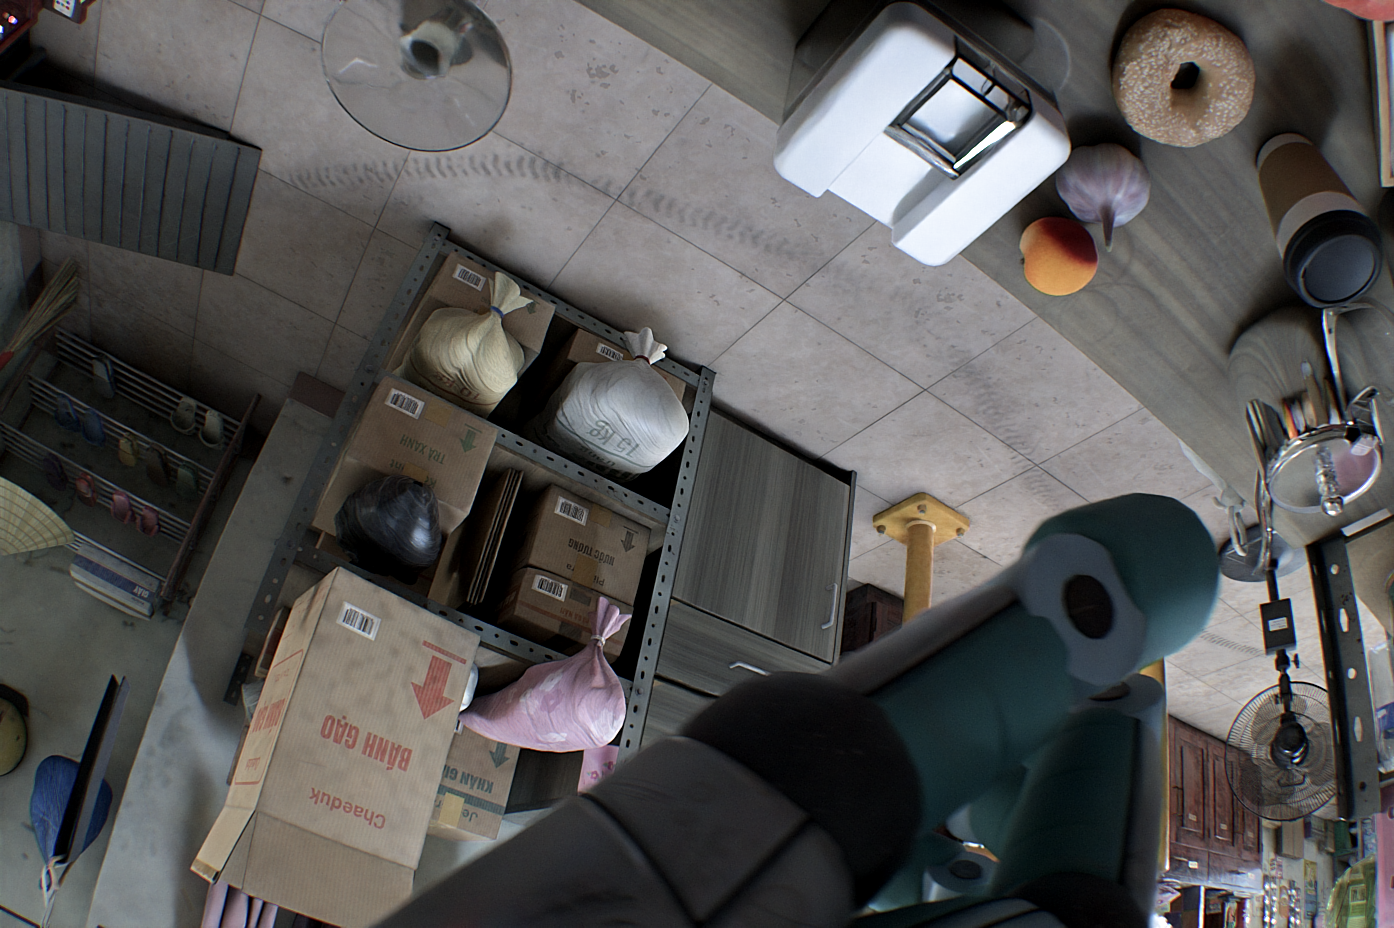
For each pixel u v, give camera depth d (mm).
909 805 75
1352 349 485
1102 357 611
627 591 1881
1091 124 455
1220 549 2461
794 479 2346
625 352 2104
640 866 61
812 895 64
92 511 2467
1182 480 2245
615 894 59
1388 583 780
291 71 1618
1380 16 279
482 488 1969
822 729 75
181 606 2542
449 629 1527
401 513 1512
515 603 1729
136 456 2514
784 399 2286
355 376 1687
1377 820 598
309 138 1776
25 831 1921
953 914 66
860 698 80
